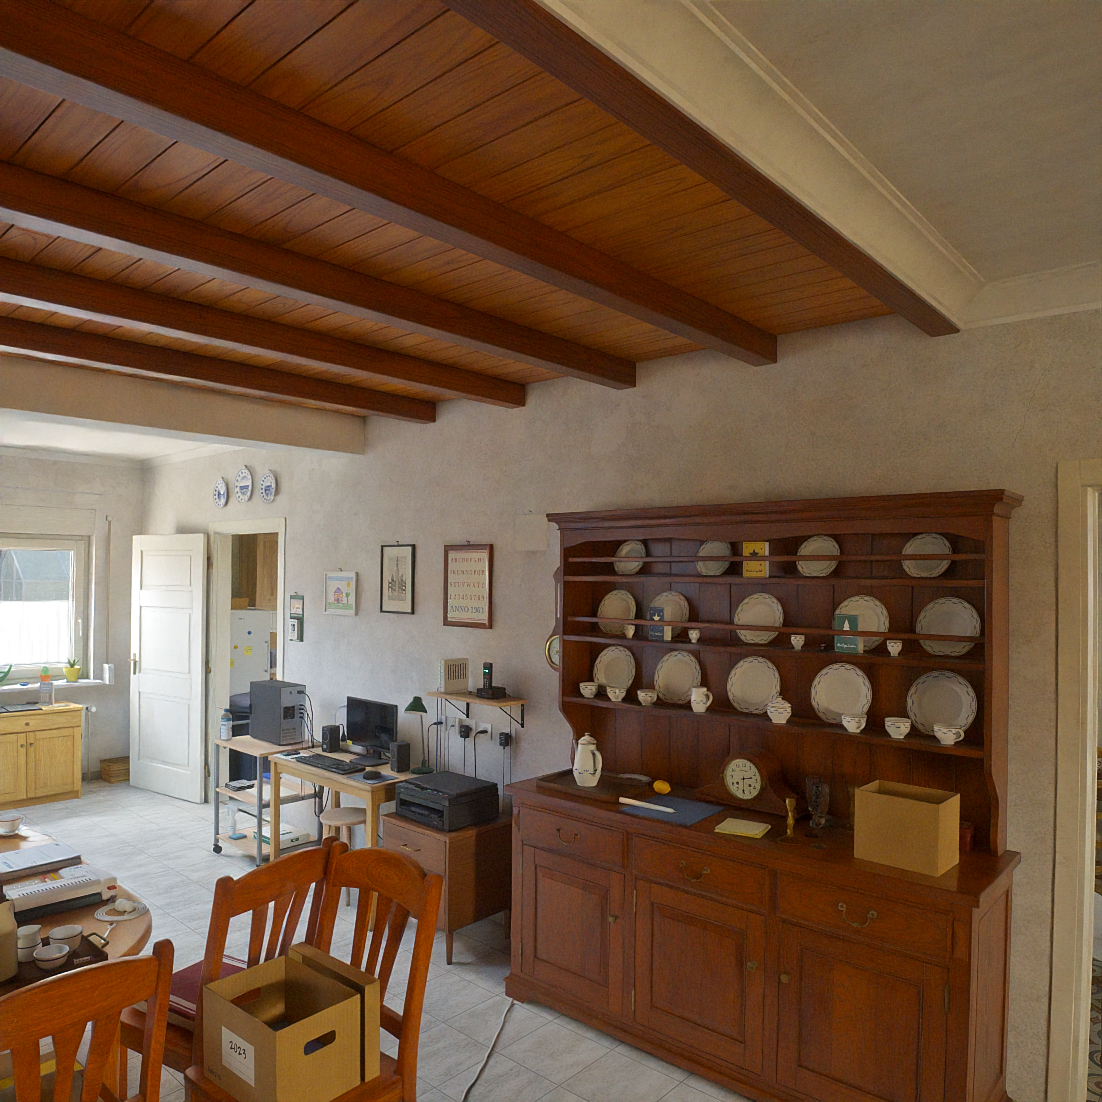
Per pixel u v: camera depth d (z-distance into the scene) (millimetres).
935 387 2867
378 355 3513
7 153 1842
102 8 1357
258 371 3840
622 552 3697
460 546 4452
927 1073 2350
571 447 3977
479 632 4372
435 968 3713
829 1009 2556
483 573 4343
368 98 1644
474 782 4042
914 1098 2377
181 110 1501
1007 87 1581
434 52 1494
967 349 2797
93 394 3920
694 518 3229
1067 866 2549
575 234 2319
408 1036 2172
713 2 1366
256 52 1490
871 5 1361
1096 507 2607
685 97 1489
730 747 3337
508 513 4249
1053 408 2618
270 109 1637
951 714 2750
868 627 2952
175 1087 2778
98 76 1391
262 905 2306
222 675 6410
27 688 6462
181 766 6425
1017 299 2661
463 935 4066
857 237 2095
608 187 2029
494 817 4011
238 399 4478
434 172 1959
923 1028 2364
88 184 2005
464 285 2749
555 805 3300
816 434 3158
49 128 1739
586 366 3464
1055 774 2588
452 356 3651
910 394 2924
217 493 6329
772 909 2696
